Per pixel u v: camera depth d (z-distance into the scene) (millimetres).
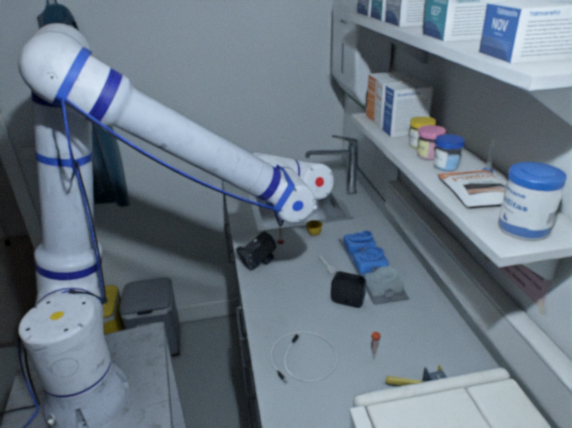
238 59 1950
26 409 1131
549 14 640
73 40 866
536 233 778
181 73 1934
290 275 1468
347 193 1949
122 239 2263
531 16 637
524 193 754
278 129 2137
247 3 1851
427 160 1105
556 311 919
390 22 1064
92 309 1028
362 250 1537
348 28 1545
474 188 969
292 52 1978
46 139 968
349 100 2044
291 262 1530
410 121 1156
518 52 660
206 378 2226
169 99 1977
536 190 741
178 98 1982
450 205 908
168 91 1960
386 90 1235
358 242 1551
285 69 2008
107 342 1320
